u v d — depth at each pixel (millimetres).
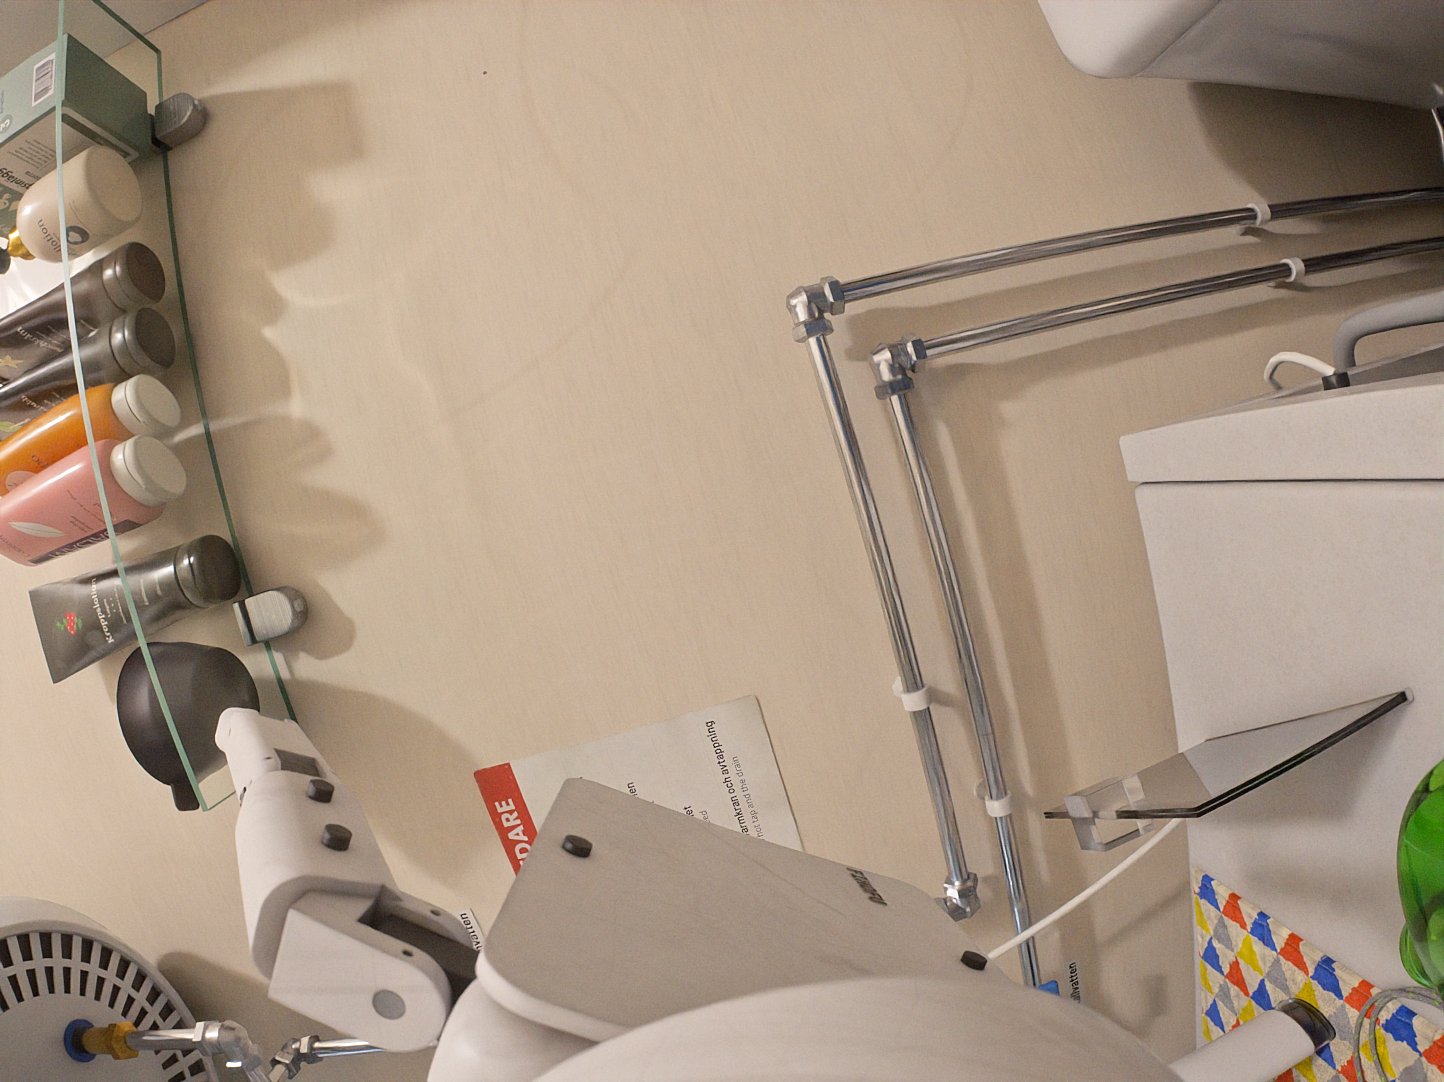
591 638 484
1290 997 325
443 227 457
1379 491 228
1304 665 294
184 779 383
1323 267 466
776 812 501
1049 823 517
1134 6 312
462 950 76
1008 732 509
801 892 115
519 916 72
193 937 480
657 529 482
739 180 468
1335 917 287
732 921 93
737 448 481
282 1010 489
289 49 435
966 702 505
